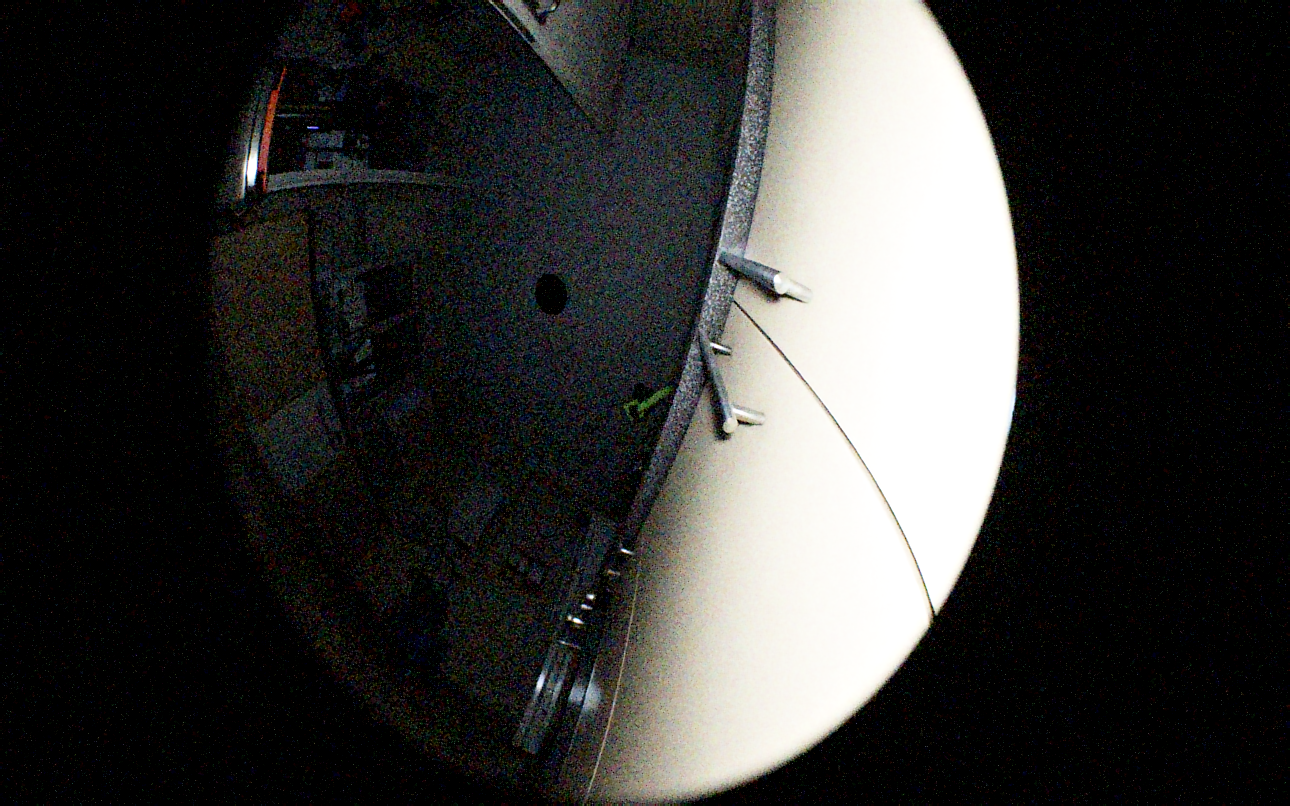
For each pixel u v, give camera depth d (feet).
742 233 1.019
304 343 2.548
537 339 8.813
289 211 2.082
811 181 0.495
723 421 0.536
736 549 0.453
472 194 8.072
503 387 9.807
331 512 2.800
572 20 1.973
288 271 1.945
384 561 4.023
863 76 0.210
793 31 0.491
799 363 0.467
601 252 7.550
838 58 0.280
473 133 7.477
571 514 8.780
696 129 6.018
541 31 1.547
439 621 2.888
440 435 9.760
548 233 7.783
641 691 0.405
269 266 1.414
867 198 0.273
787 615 0.198
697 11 3.210
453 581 4.897
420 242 6.561
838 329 0.348
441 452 9.028
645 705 0.328
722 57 4.395
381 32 2.612
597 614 1.475
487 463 9.598
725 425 0.533
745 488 0.537
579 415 9.198
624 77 6.036
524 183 7.550
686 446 1.213
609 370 8.438
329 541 2.394
